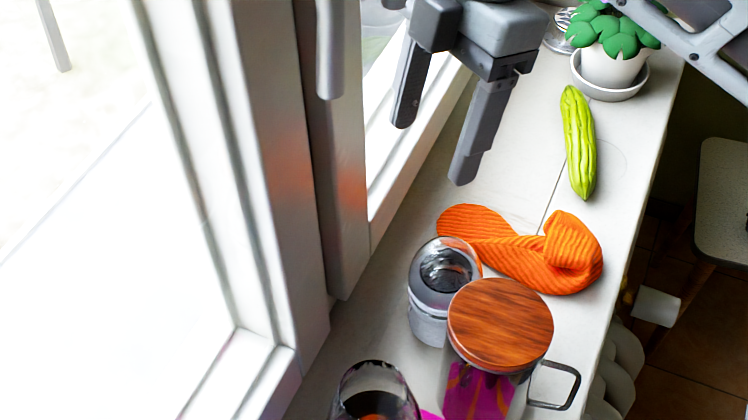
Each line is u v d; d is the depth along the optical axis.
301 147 0.502
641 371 1.733
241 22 0.379
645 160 0.894
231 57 0.392
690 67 1.662
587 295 0.776
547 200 0.859
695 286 1.507
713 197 1.478
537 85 0.983
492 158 0.902
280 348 0.632
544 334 0.600
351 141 0.591
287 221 0.520
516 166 0.893
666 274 1.902
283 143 0.473
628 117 0.941
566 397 0.705
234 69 0.398
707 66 0.449
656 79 0.985
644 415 1.665
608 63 0.916
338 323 0.762
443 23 0.524
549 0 1.091
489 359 0.583
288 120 0.469
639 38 0.879
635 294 1.079
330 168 0.578
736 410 1.668
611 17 0.892
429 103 0.819
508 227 0.828
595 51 0.908
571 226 0.787
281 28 0.421
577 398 0.704
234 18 0.373
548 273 0.773
